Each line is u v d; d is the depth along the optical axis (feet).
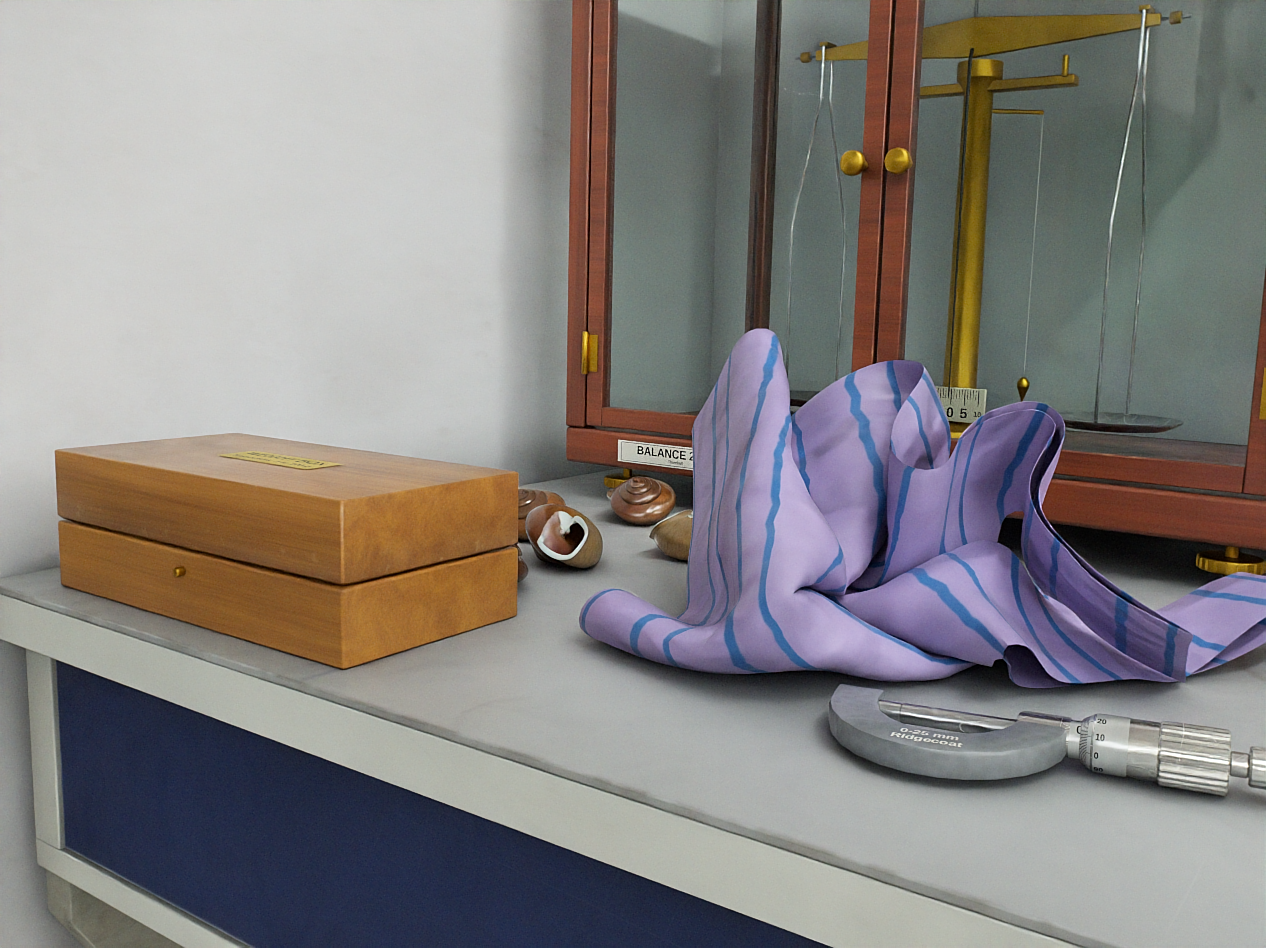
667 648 1.357
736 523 1.394
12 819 1.879
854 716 1.159
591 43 2.441
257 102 2.108
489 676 1.370
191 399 2.062
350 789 1.398
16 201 1.782
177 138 1.988
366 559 1.385
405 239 2.431
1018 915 0.867
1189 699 1.350
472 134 2.558
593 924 1.195
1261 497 1.832
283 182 2.171
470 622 1.546
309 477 1.504
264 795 1.499
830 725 1.190
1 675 1.840
